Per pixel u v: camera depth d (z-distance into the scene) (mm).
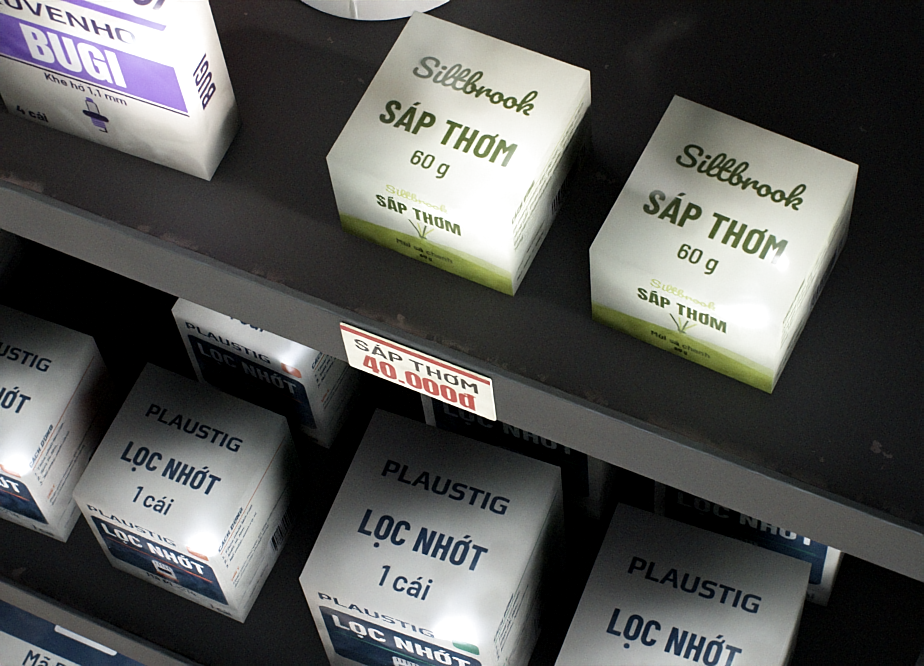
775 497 754
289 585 1141
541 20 848
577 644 987
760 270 729
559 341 779
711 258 733
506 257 766
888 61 827
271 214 814
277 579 1143
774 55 832
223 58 797
